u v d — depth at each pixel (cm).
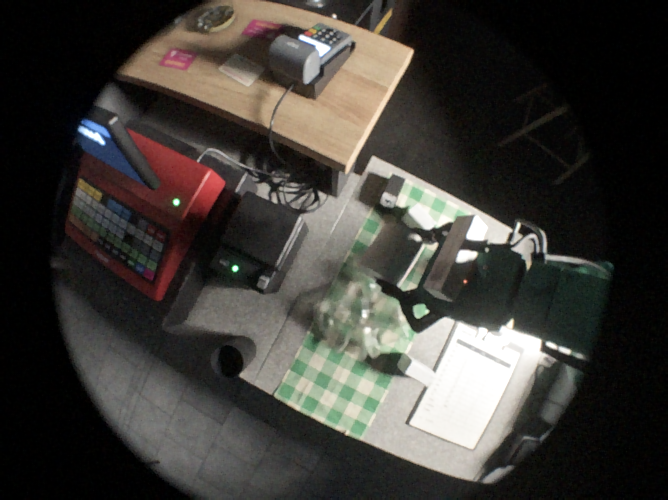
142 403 146.3
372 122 45.9
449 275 22.7
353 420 60.4
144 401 146.5
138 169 37.8
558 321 18.5
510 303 23.5
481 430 59.4
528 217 161.0
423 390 61.1
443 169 164.7
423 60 175.5
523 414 60.1
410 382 61.6
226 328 63.2
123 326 152.4
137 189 47.5
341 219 66.5
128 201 48.3
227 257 51.9
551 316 19.0
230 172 56.6
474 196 162.6
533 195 162.9
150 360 149.9
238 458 142.8
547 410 56.2
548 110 171.8
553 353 21.2
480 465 58.5
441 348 62.6
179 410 146.2
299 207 66.9
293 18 48.4
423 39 178.3
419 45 177.4
